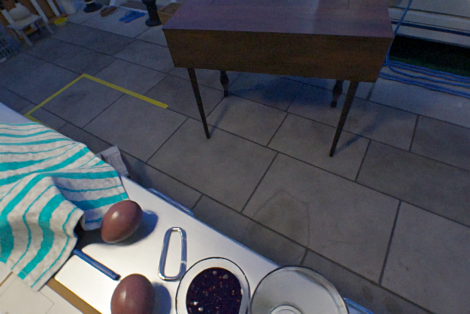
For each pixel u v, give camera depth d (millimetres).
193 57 1248
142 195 494
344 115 1281
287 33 1028
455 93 1764
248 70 1222
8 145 530
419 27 2920
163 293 382
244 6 1218
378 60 1014
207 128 1679
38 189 394
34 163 544
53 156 569
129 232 415
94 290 394
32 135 613
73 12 3446
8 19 2949
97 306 379
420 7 2785
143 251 425
